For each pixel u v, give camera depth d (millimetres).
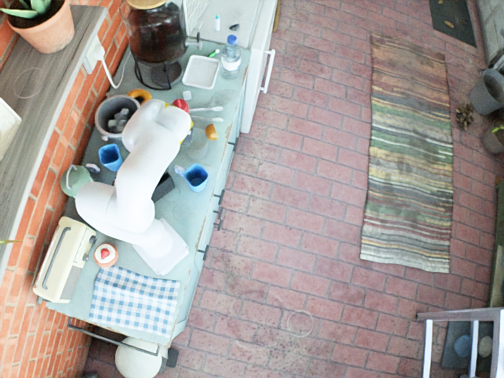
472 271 2031
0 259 696
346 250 2111
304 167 2211
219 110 1376
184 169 1286
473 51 2311
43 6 653
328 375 1992
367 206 2139
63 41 750
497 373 1167
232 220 2179
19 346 1231
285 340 2045
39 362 1431
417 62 2301
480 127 2194
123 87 1419
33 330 1322
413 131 2209
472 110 2193
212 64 1412
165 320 1257
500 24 1997
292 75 2324
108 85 1414
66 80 757
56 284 1163
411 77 2280
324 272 2097
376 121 2230
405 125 2219
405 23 2374
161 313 1261
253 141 2256
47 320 1433
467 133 2191
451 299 2011
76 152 1323
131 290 1259
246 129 2168
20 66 774
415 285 2046
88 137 1385
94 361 2081
